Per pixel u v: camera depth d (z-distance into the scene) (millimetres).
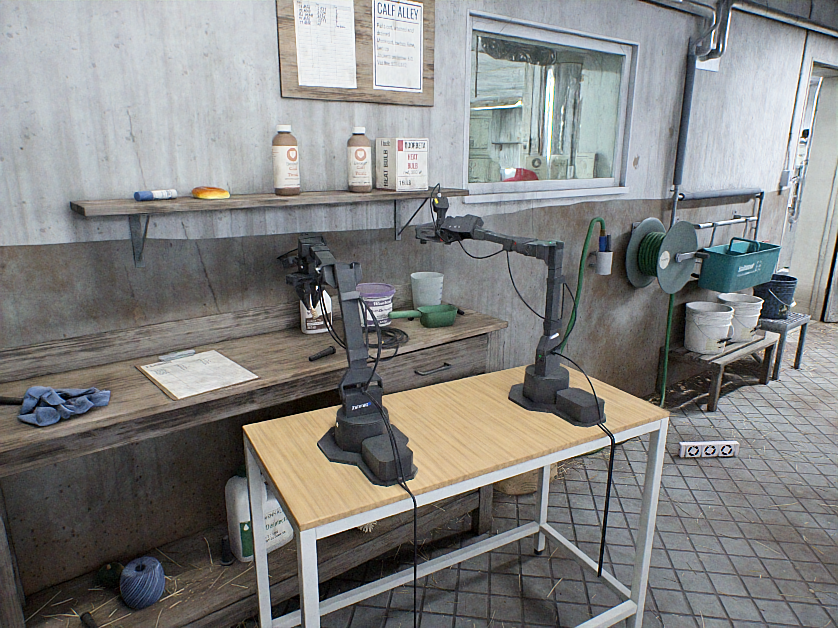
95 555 1747
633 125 2901
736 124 3519
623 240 3060
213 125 1688
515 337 2701
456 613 1872
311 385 1638
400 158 1893
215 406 1478
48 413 1293
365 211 2063
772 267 3508
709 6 2938
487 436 1437
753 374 3905
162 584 1629
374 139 2023
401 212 2159
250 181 1790
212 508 1949
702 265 3310
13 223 1450
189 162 1670
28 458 1245
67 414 1293
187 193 1685
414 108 2095
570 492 2541
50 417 1288
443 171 2237
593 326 3063
